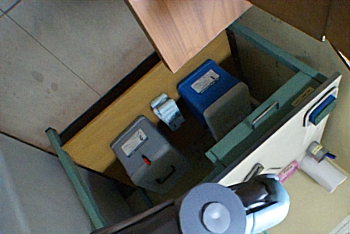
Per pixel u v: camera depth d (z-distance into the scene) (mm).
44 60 815
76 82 932
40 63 814
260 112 742
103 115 937
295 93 730
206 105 963
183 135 1351
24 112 891
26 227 647
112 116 966
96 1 790
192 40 316
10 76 788
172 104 1005
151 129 1001
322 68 792
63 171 1026
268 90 1236
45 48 796
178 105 1157
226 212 57
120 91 1078
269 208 67
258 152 709
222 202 58
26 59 783
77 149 973
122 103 952
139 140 1001
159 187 1089
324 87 687
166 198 1422
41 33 760
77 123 1057
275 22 814
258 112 744
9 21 695
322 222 1150
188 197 53
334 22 170
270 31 872
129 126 1041
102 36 875
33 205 725
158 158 941
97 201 1078
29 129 946
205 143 1472
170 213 54
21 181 761
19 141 919
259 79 1228
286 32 806
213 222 54
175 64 326
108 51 925
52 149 1070
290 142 835
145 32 282
